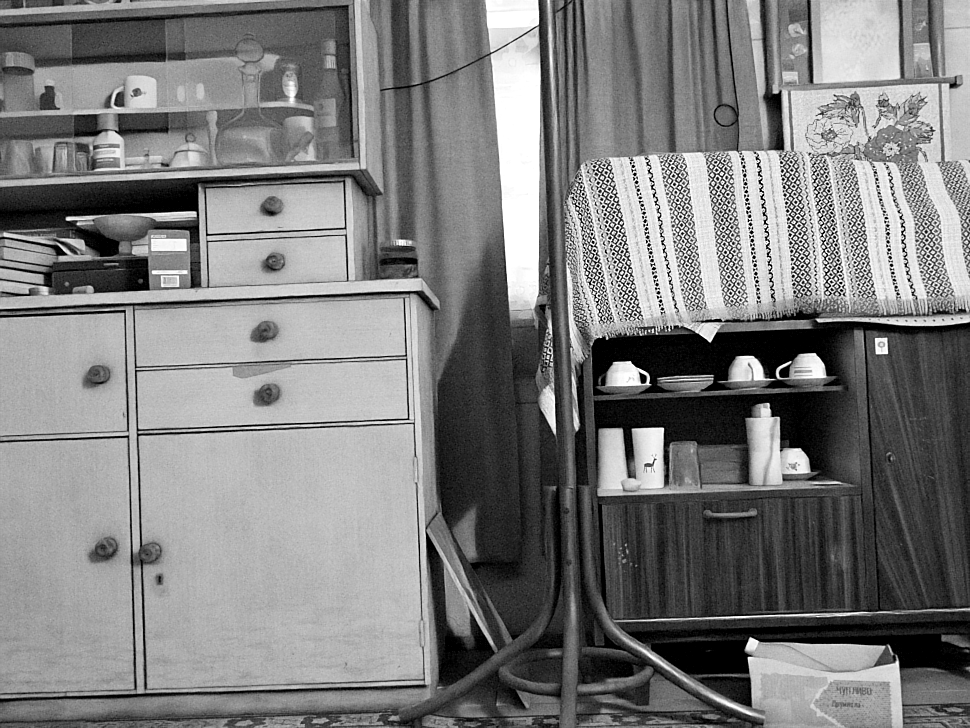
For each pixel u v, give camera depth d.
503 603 2.528
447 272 2.499
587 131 2.473
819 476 2.241
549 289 2.083
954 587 1.963
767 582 1.975
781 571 1.975
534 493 2.535
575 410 2.010
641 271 2.030
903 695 2.008
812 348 2.264
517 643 1.863
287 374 2.050
